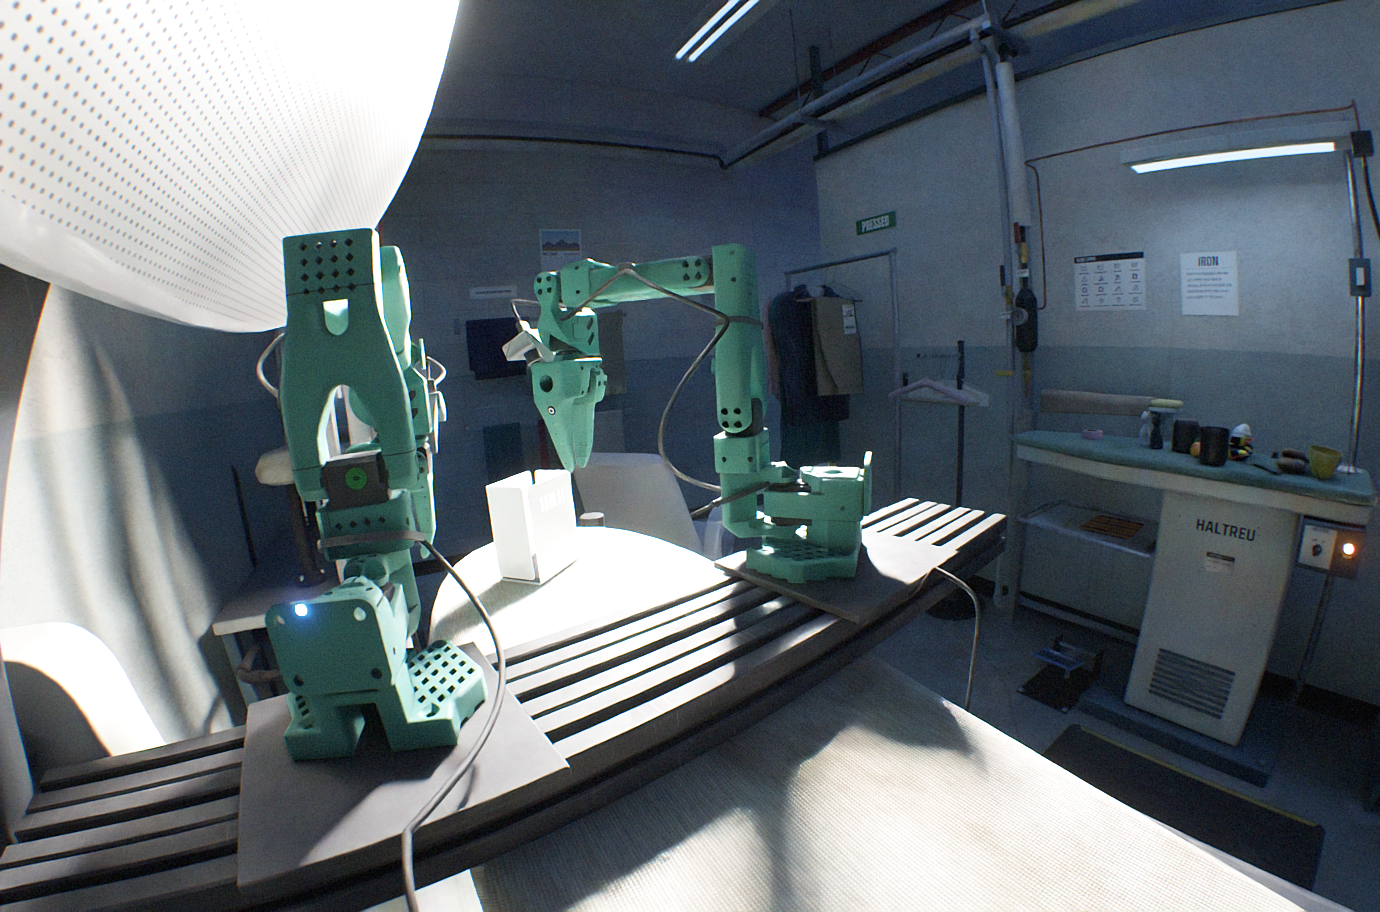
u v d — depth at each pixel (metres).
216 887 0.126
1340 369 1.073
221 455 1.164
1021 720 1.579
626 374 3.740
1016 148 1.757
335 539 0.251
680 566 0.567
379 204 0.525
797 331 2.796
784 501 0.426
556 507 0.555
